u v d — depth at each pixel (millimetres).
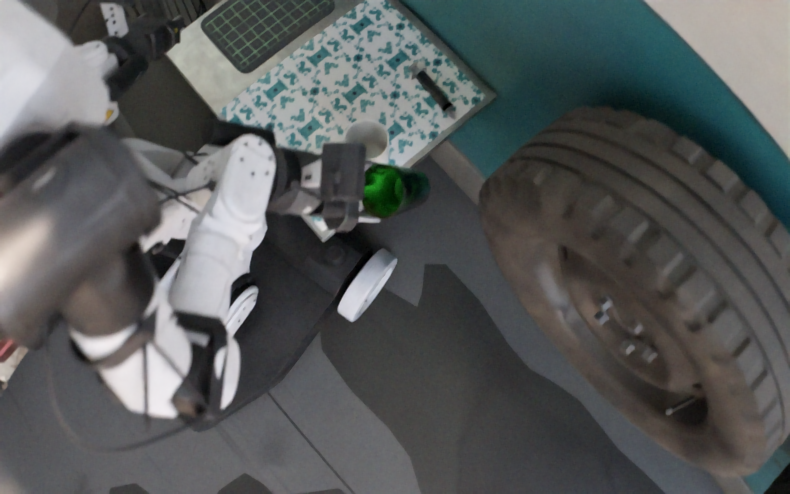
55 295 394
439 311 1735
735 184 671
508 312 1734
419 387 1696
